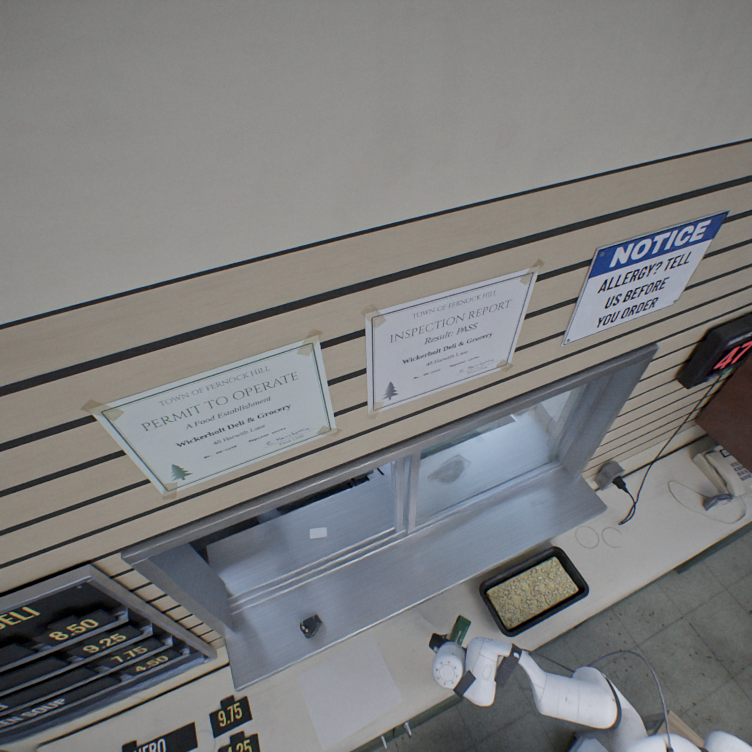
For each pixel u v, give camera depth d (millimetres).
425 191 494
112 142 345
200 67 336
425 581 1240
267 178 414
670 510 1619
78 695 933
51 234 371
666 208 692
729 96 580
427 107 429
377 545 1311
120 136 345
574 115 503
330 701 1261
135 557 731
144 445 582
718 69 540
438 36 389
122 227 391
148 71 324
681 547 1529
